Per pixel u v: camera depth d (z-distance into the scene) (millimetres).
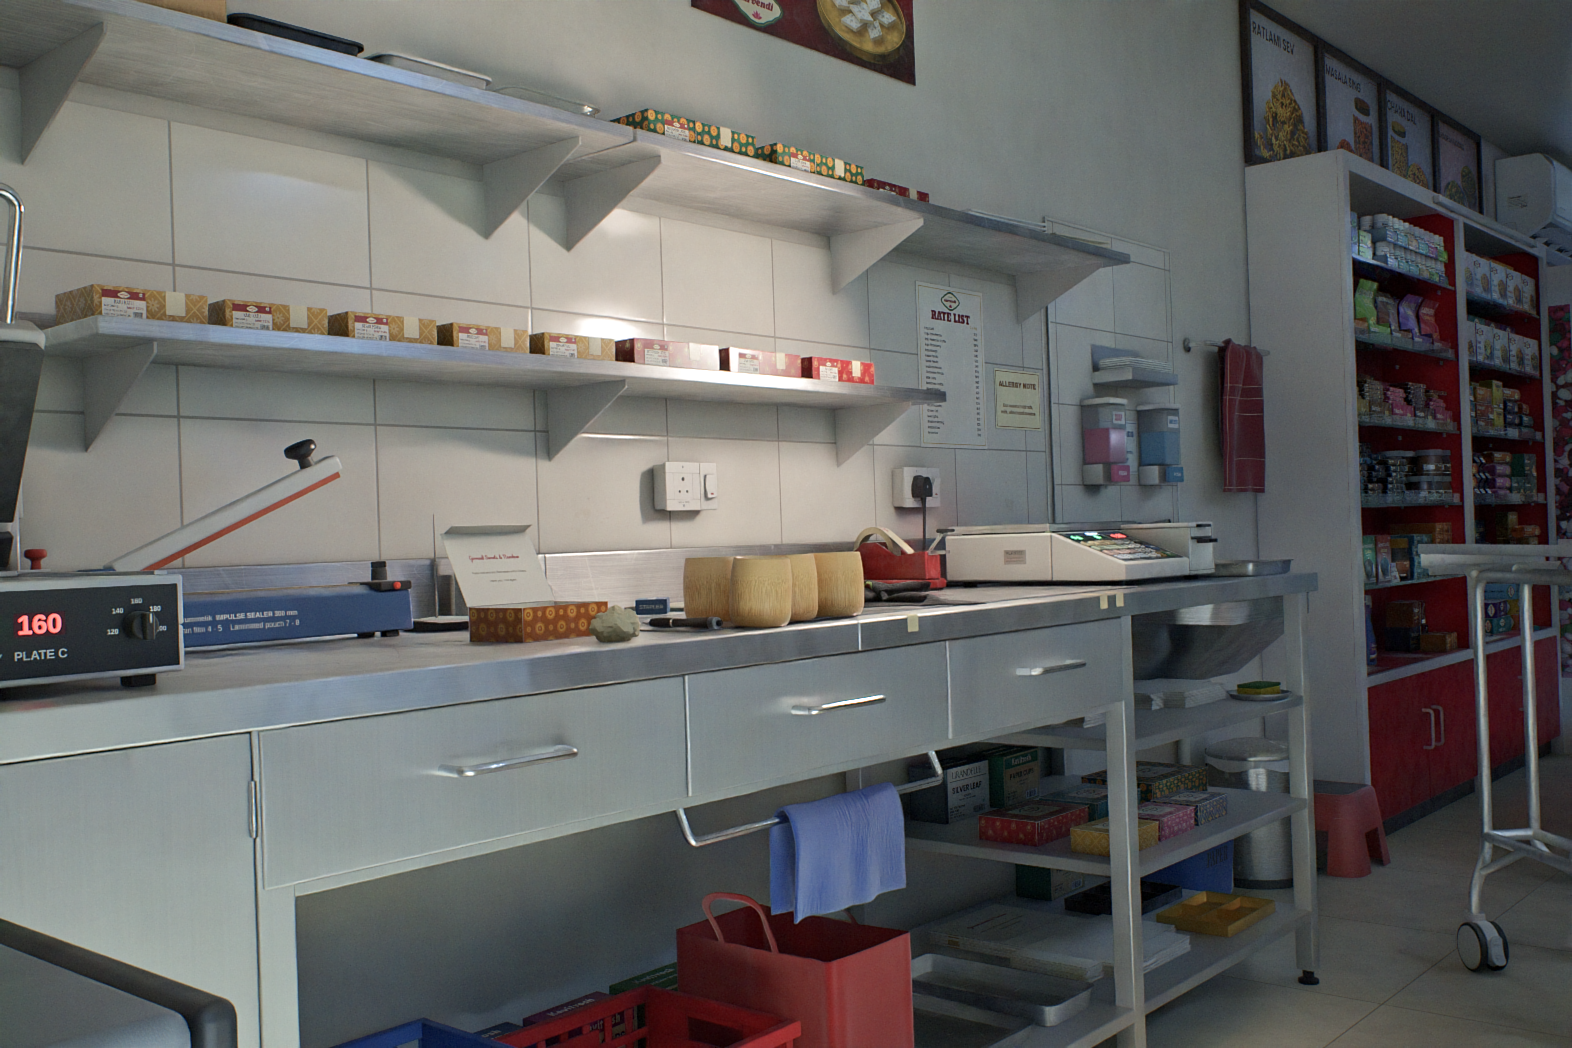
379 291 2174
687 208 2677
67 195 1836
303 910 2058
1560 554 2836
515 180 2275
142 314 1738
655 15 2630
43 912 1182
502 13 2369
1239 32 4530
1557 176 6400
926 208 2789
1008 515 3450
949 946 2955
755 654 1801
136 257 1900
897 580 2842
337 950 2096
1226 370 4205
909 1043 2186
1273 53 4693
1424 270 4982
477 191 2314
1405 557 4791
